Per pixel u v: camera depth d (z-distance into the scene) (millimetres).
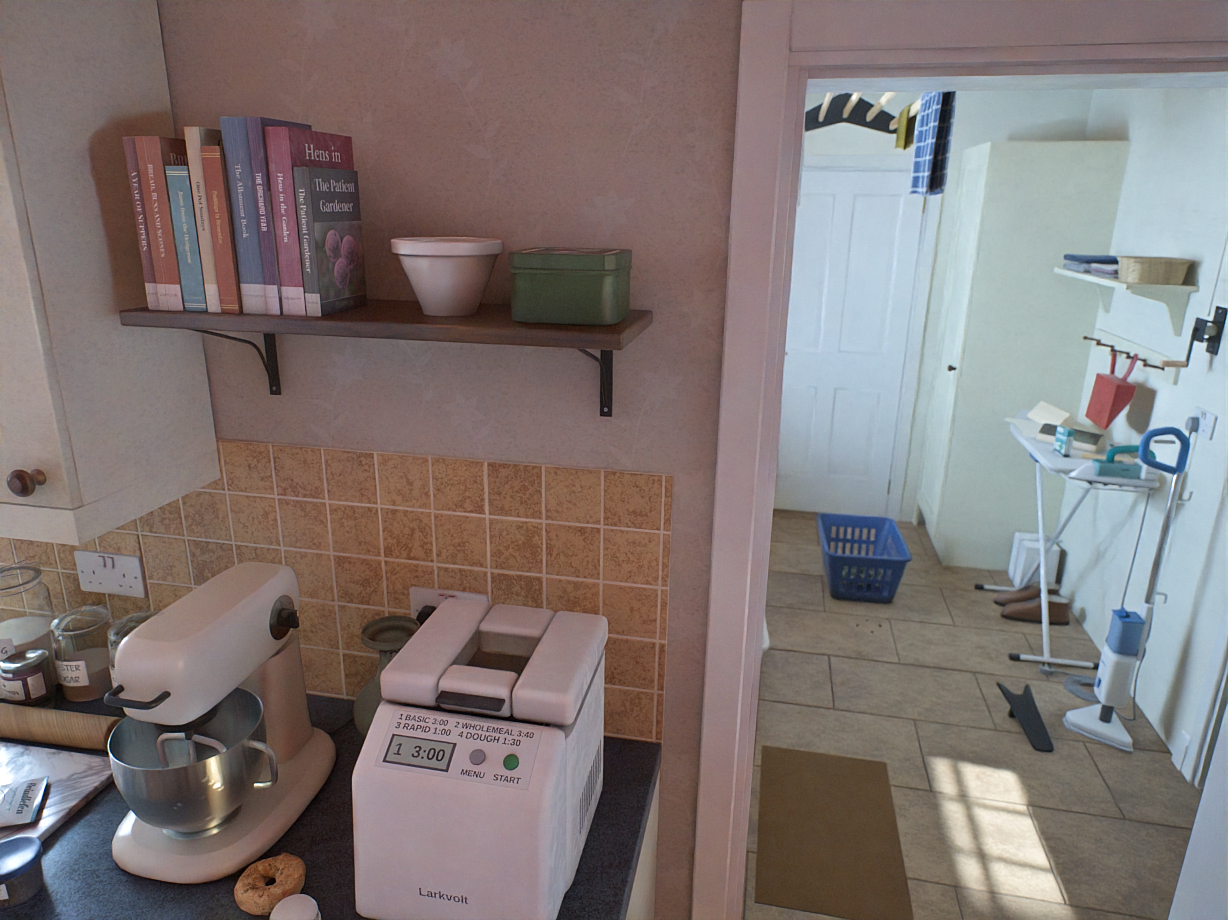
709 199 1188
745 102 1119
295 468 1457
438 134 1242
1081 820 2579
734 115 1149
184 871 1136
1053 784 2738
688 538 1348
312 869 1178
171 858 1149
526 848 1001
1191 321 2998
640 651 1419
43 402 1134
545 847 1000
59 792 1300
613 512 1354
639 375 1286
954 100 2296
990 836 2508
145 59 1249
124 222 1232
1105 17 1009
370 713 1340
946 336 4408
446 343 1337
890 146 4425
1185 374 3011
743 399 1238
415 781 1021
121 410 1253
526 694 1066
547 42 1172
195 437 1419
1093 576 3697
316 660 1571
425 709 1089
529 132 1213
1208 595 2746
